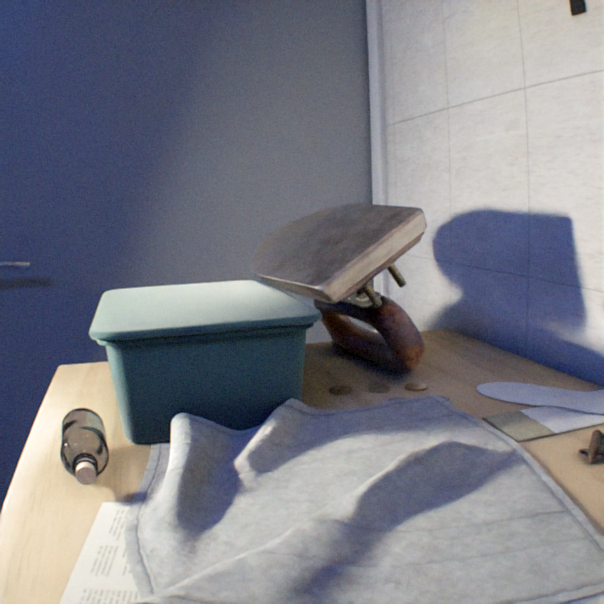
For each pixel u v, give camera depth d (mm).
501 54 728
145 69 1025
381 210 645
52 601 260
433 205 958
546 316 700
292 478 418
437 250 958
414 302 1053
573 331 652
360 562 303
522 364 698
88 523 349
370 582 287
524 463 422
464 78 825
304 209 1152
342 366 722
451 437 483
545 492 373
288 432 492
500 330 800
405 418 533
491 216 800
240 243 1127
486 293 828
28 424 1055
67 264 1039
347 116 1149
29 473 416
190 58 1046
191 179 1082
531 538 316
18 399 1043
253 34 1071
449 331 896
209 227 1105
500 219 780
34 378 1048
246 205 1119
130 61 1014
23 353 1035
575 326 648
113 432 511
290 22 1087
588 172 603
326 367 719
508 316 779
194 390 486
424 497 376
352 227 643
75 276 1046
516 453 441
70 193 1021
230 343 487
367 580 289
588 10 552
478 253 841
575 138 616
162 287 691
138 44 1013
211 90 1067
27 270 967
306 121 1127
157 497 380
